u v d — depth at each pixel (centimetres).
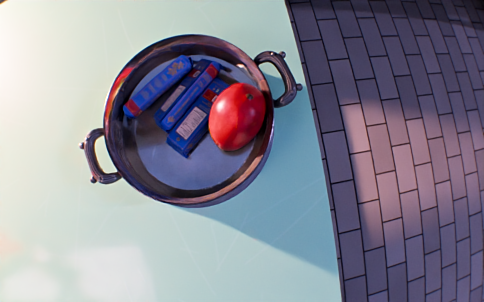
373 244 115.4
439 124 120.5
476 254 113.9
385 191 117.6
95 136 36.7
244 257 41.5
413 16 126.3
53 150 43.1
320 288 41.0
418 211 116.6
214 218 42.1
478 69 123.8
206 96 40.5
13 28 45.7
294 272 41.3
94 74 44.4
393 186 117.8
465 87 122.6
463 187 117.5
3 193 42.4
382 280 113.6
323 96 121.6
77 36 45.1
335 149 119.4
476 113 121.2
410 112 121.0
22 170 42.8
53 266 41.2
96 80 44.2
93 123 43.5
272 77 44.1
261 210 42.2
